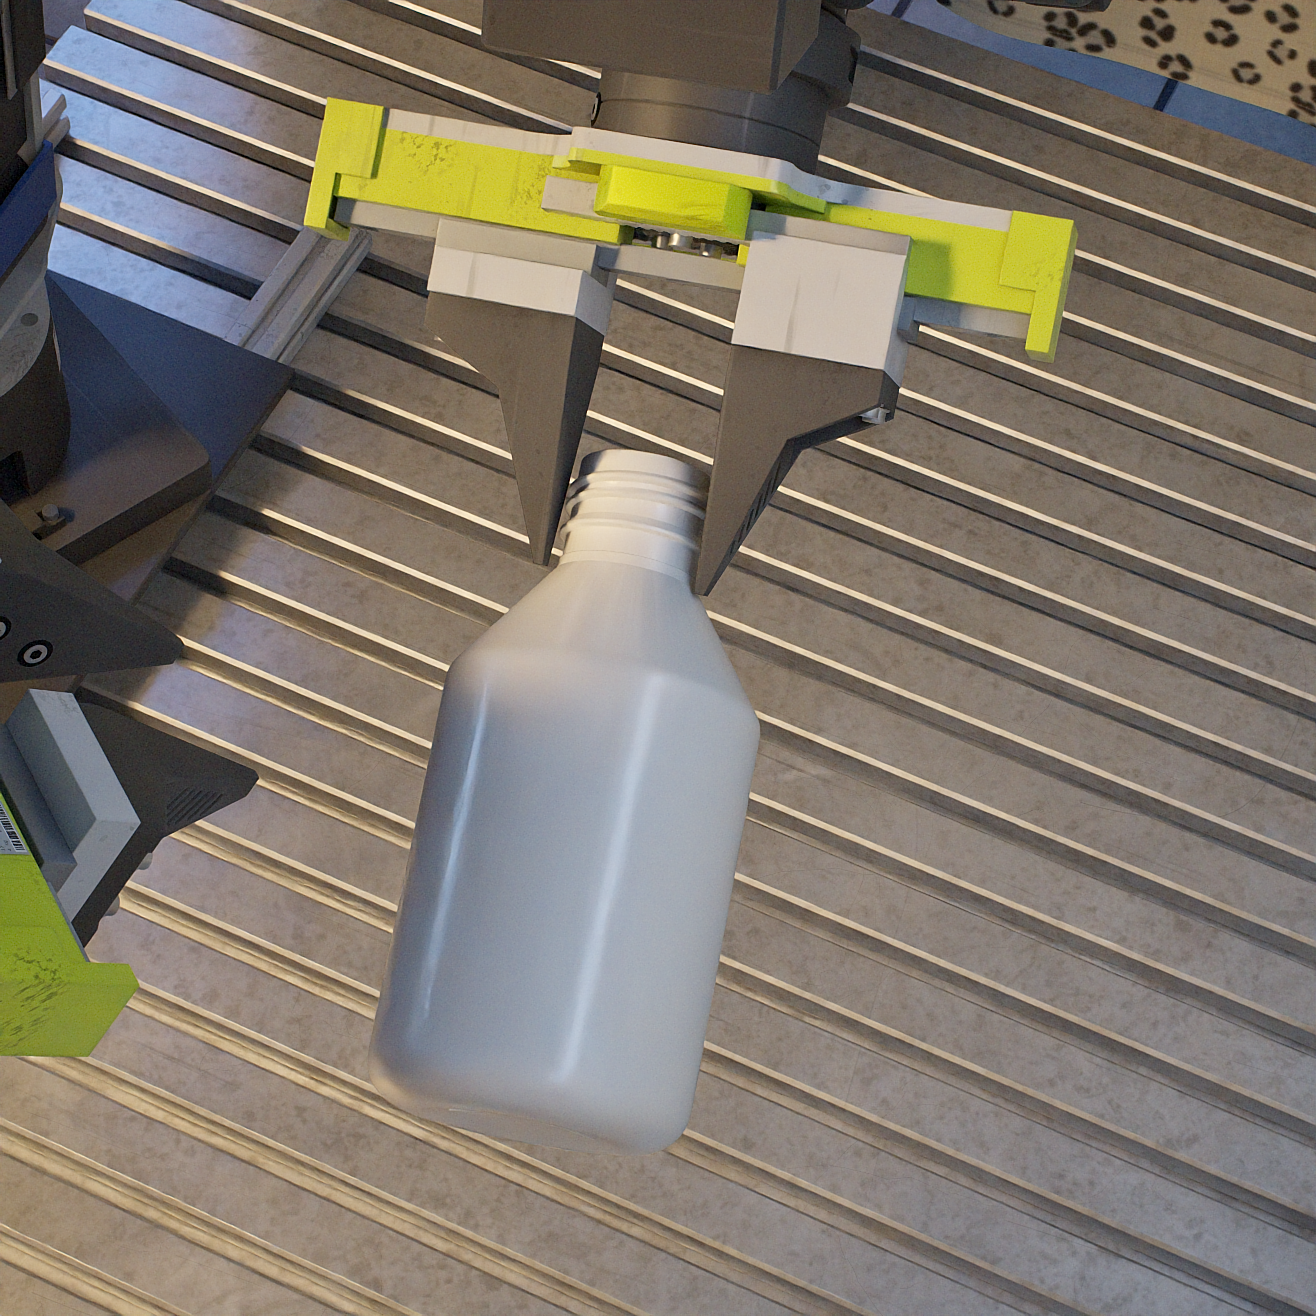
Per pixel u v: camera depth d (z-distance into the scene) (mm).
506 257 797
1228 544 1228
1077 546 1237
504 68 1355
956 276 789
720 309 1286
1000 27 1371
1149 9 1338
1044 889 1142
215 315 1277
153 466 1183
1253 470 1260
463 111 1341
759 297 786
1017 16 1363
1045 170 1332
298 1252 1058
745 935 1128
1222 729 1182
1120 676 1193
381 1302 1051
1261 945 1146
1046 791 1165
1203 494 1241
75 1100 1087
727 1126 1088
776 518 1229
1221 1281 1068
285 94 1350
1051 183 1332
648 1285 1055
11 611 722
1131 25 1349
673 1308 1051
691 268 804
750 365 788
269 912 1128
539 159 807
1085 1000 1118
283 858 1141
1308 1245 1070
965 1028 1111
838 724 1178
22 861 654
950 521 1231
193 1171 1073
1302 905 1141
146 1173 1073
